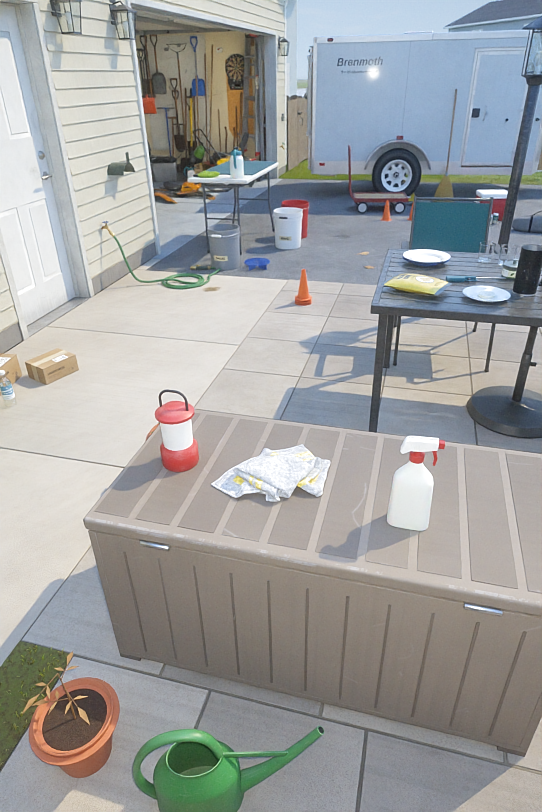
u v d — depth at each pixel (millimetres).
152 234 5544
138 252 5325
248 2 7402
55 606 1912
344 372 3373
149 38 9666
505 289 2497
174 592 1500
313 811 1366
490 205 3424
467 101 7267
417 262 2772
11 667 1717
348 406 3027
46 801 1395
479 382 3234
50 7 3742
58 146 4017
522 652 1271
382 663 1419
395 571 1269
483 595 1214
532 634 1235
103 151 4556
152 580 1499
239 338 3849
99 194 4562
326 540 1354
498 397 2941
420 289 2412
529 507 1443
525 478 1546
